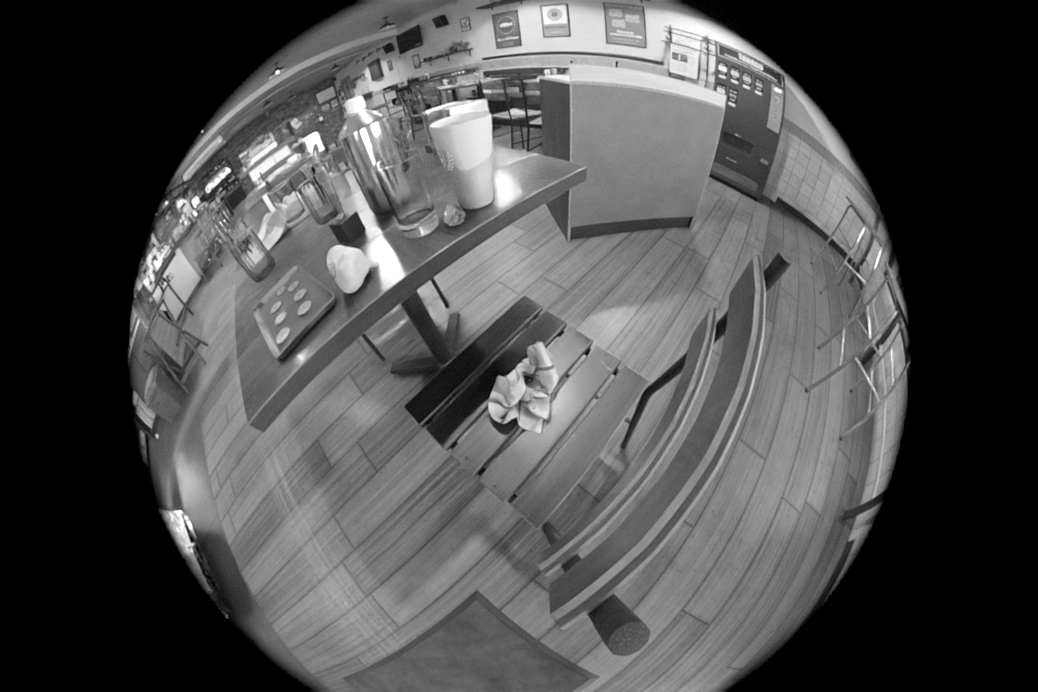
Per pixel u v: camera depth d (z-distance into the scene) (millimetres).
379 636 577
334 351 299
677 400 294
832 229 1378
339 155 805
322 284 342
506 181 440
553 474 461
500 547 763
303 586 650
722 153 1695
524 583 696
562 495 440
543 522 420
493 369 582
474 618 631
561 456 476
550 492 445
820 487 643
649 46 1409
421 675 487
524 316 649
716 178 1970
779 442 802
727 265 1328
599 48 1766
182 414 1120
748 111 1156
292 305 324
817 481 663
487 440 503
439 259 350
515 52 2340
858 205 823
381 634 583
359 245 382
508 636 592
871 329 916
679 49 1156
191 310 1981
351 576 703
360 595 665
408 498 862
